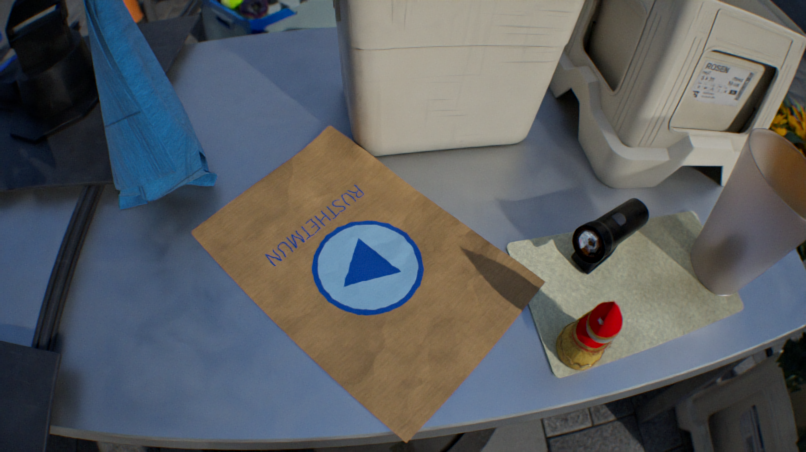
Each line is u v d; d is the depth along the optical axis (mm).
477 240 471
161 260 434
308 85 602
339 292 428
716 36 372
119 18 300
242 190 492
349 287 432
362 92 446
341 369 386
